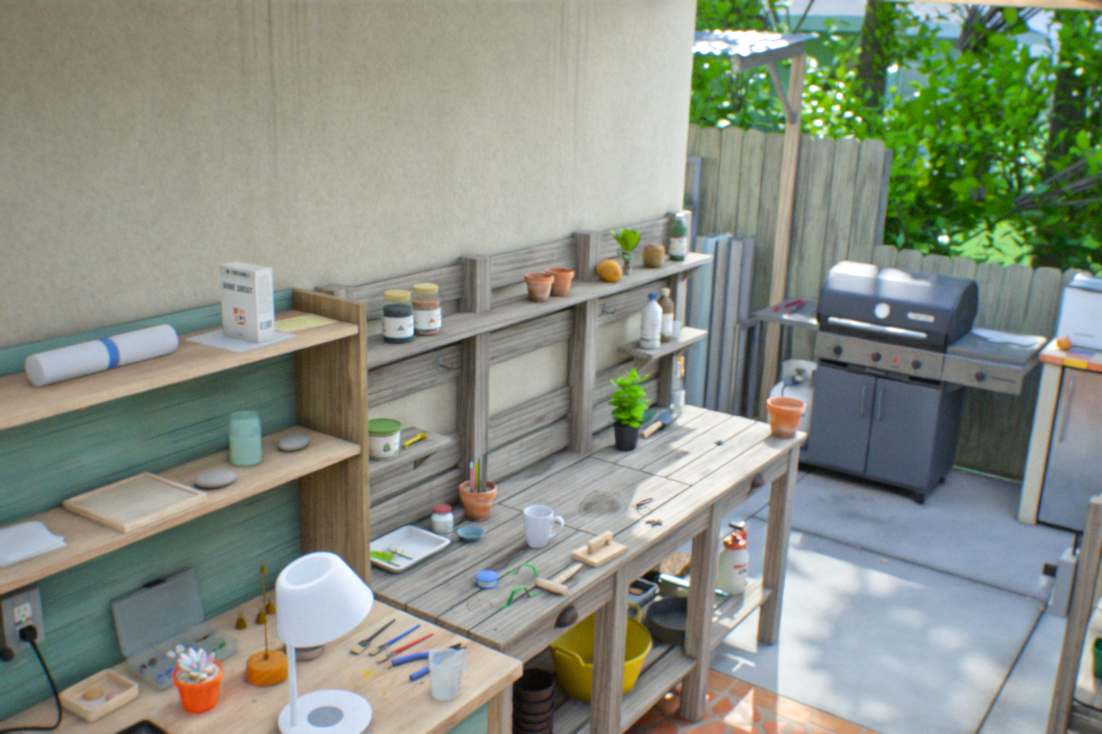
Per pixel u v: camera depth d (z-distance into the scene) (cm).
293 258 264.9
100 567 234.0
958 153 830.2
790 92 627.8
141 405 234.8
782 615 453.1
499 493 346.2
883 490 586.2
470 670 244.9
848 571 493.4
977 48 867.2
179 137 232.0
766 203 657.7
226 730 221.1
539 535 307.4
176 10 225.6
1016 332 590.1
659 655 374.1
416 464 305.5
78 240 217.3
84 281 220.1
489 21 308.5
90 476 227.8
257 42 244.0
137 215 227.2
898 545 521.1
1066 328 537.2
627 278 371.2
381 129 281.3
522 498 343.1
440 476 327.1
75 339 218.9
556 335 364.2
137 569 242.1
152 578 246.0
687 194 687.3
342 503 270.4
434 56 292.5
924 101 837.0
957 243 856.1
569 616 287.5
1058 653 431.1
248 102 245.1
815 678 408.4
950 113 833.6
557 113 344.3
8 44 198.6
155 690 233.7
